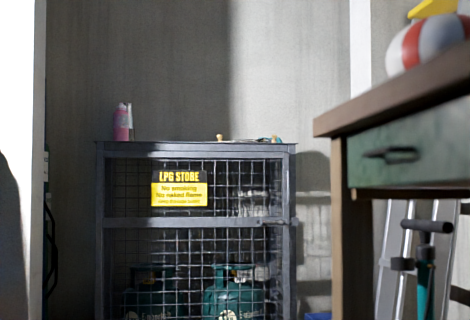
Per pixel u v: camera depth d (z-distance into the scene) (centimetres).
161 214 291.5
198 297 291.8
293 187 252.9
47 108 287.0
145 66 294.2
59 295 283.3
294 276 251.0
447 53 69.7
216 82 298.4
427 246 147.5
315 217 301.5
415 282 206.8
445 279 168.4
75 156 287.5
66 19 290.3
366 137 108.1
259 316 260.8
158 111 293.9
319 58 306.0
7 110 191.8
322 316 283.1
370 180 106.0
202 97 297.1
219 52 299.4
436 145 80.9
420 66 76.8
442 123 79.3
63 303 283.4
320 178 302.9
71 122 288.1
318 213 301.8
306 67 304.9
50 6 289.6
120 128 266.8
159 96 294.3
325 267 300.9
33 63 195.1
